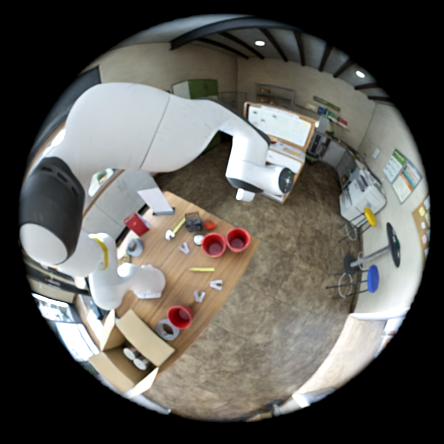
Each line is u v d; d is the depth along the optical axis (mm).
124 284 249
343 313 768
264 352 738
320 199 1879
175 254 589
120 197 1316
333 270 1188
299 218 1676
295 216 1697
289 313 999
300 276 1233
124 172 1209
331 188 2062
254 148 248
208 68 1247
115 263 253
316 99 1492
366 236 1173
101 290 157
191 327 392
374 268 464
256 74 1703
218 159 2523
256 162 260
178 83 1081
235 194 1945
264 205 1817
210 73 1417
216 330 957
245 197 467
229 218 1714
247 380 457
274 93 2092
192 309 444
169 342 330
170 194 814
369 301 472
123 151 71
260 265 1358
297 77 1198
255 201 1861
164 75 841
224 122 151
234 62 1413
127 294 448
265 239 1531
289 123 1039
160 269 544
